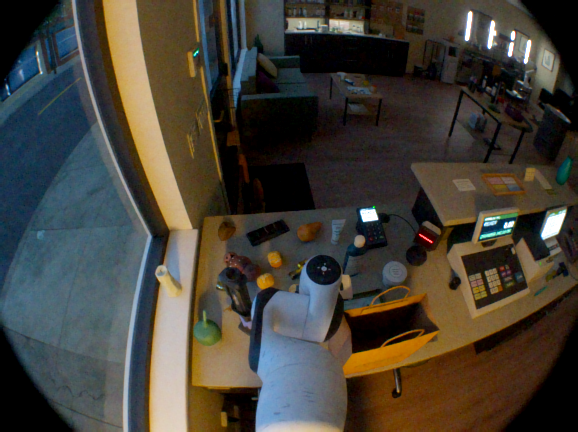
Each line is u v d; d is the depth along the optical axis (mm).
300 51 4586
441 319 830
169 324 768
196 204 1125
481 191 995
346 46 4543
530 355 1303
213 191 1494
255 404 1354
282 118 2892
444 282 935
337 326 530
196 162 1155
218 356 773
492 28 4242
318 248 1068
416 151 3116
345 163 2921
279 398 248
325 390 259
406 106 4017
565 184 1059
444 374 1394
